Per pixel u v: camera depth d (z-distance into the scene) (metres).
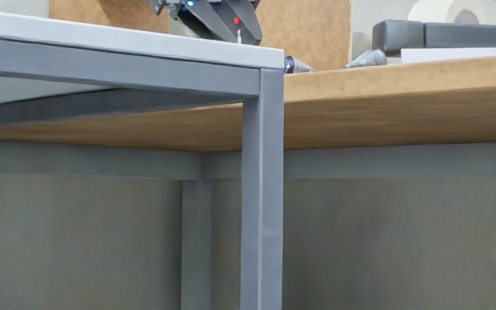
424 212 1.846
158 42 0.815
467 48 1.083
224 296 2.129
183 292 2.085
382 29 1.181
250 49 0.871
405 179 1.873
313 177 1.909
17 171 1.770
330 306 1.964
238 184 2.118
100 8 1.887
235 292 2.111
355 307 1.929
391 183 1.891
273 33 1.599
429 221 1.839
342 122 1.341
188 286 2.077
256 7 1.419
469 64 0.980
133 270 2.061
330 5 1.698
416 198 1.857
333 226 1.967
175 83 0.825
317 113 1.219
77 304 1.963
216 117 1.285
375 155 1.827
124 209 2.049
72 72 0.769
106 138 1.695
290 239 2.029
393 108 1.151
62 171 1.836
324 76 1.084
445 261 1.816
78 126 1.449
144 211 2.085
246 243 0.884
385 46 1.177
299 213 2.018
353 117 1.267
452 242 1.809
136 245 2.068
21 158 1.776
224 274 2.131
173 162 2.022
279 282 0.883
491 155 1.688
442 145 1.745
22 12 1.891
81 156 1.866
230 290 2.119
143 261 2.080
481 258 1.773
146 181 2.090
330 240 1.970
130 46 0.799
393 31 1.178
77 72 0.772
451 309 1.805
